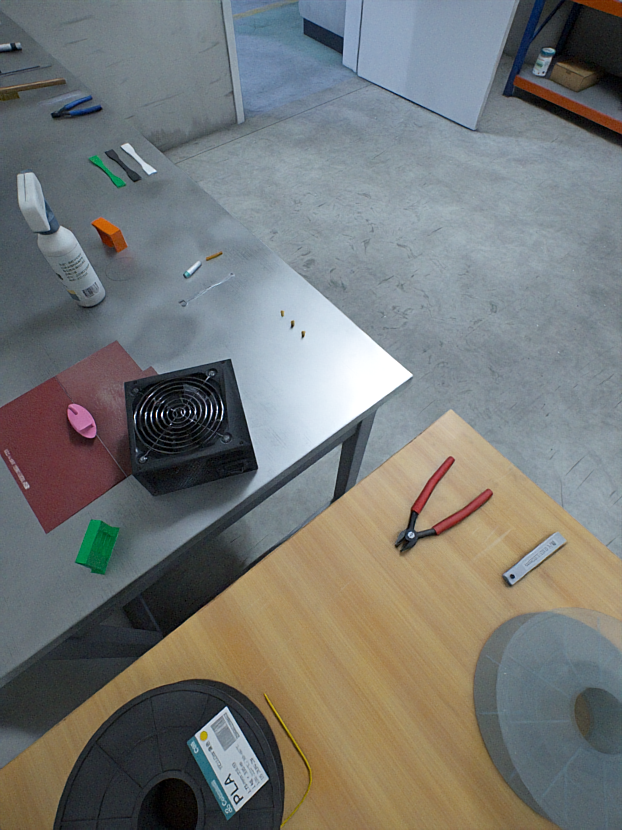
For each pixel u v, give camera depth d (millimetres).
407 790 425
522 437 1496
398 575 527
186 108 2324
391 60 2626
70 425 631
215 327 730
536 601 512
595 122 2574
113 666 919
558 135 2499
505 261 1952
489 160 2367
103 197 914
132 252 825
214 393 572
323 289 1860
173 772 380
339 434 644
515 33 2936
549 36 2796
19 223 869
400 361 1663
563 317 1780
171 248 831
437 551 542
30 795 422
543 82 2578
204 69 2247
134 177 944
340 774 431
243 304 757
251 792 372
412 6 2354
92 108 1089
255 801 371
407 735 447
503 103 2689
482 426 1518
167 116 2291
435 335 1730
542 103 2690
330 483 1409
